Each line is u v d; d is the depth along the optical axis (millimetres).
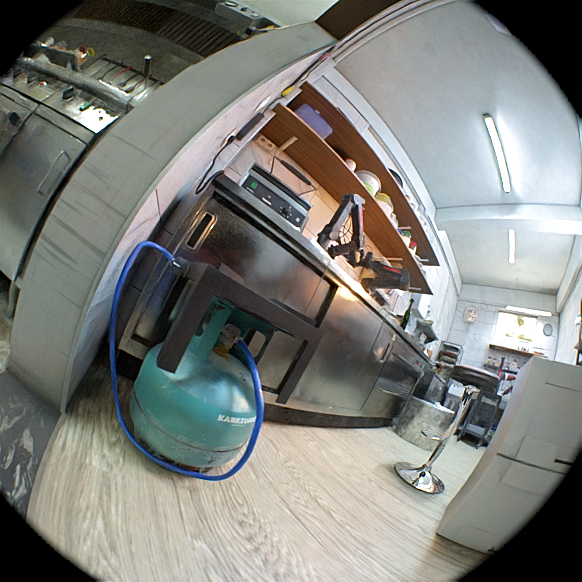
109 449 295
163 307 564
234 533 236
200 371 416
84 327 336
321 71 1194
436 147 1849
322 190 1602
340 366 1104
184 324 336
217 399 390
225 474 333
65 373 289
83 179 284
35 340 248
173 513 227
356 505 443
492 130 1021
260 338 887
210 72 367
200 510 273
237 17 456
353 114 1739
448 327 3703
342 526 324
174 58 841
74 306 307
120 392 542
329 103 1151
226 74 389
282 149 1370
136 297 841
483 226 2075
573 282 893
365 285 1296
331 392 1099
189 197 913
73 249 297
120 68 658
